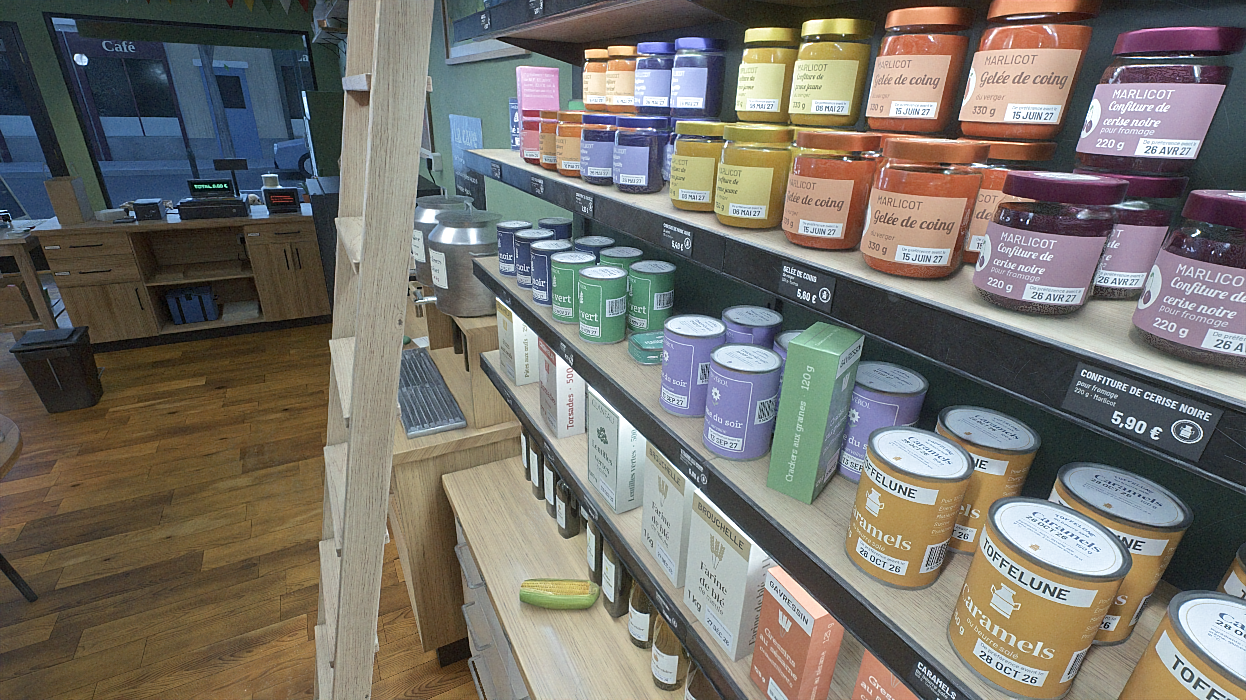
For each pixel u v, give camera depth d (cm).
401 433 168.3
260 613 217.5
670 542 81.8
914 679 44.7
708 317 77.3
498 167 113.8
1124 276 38.1
